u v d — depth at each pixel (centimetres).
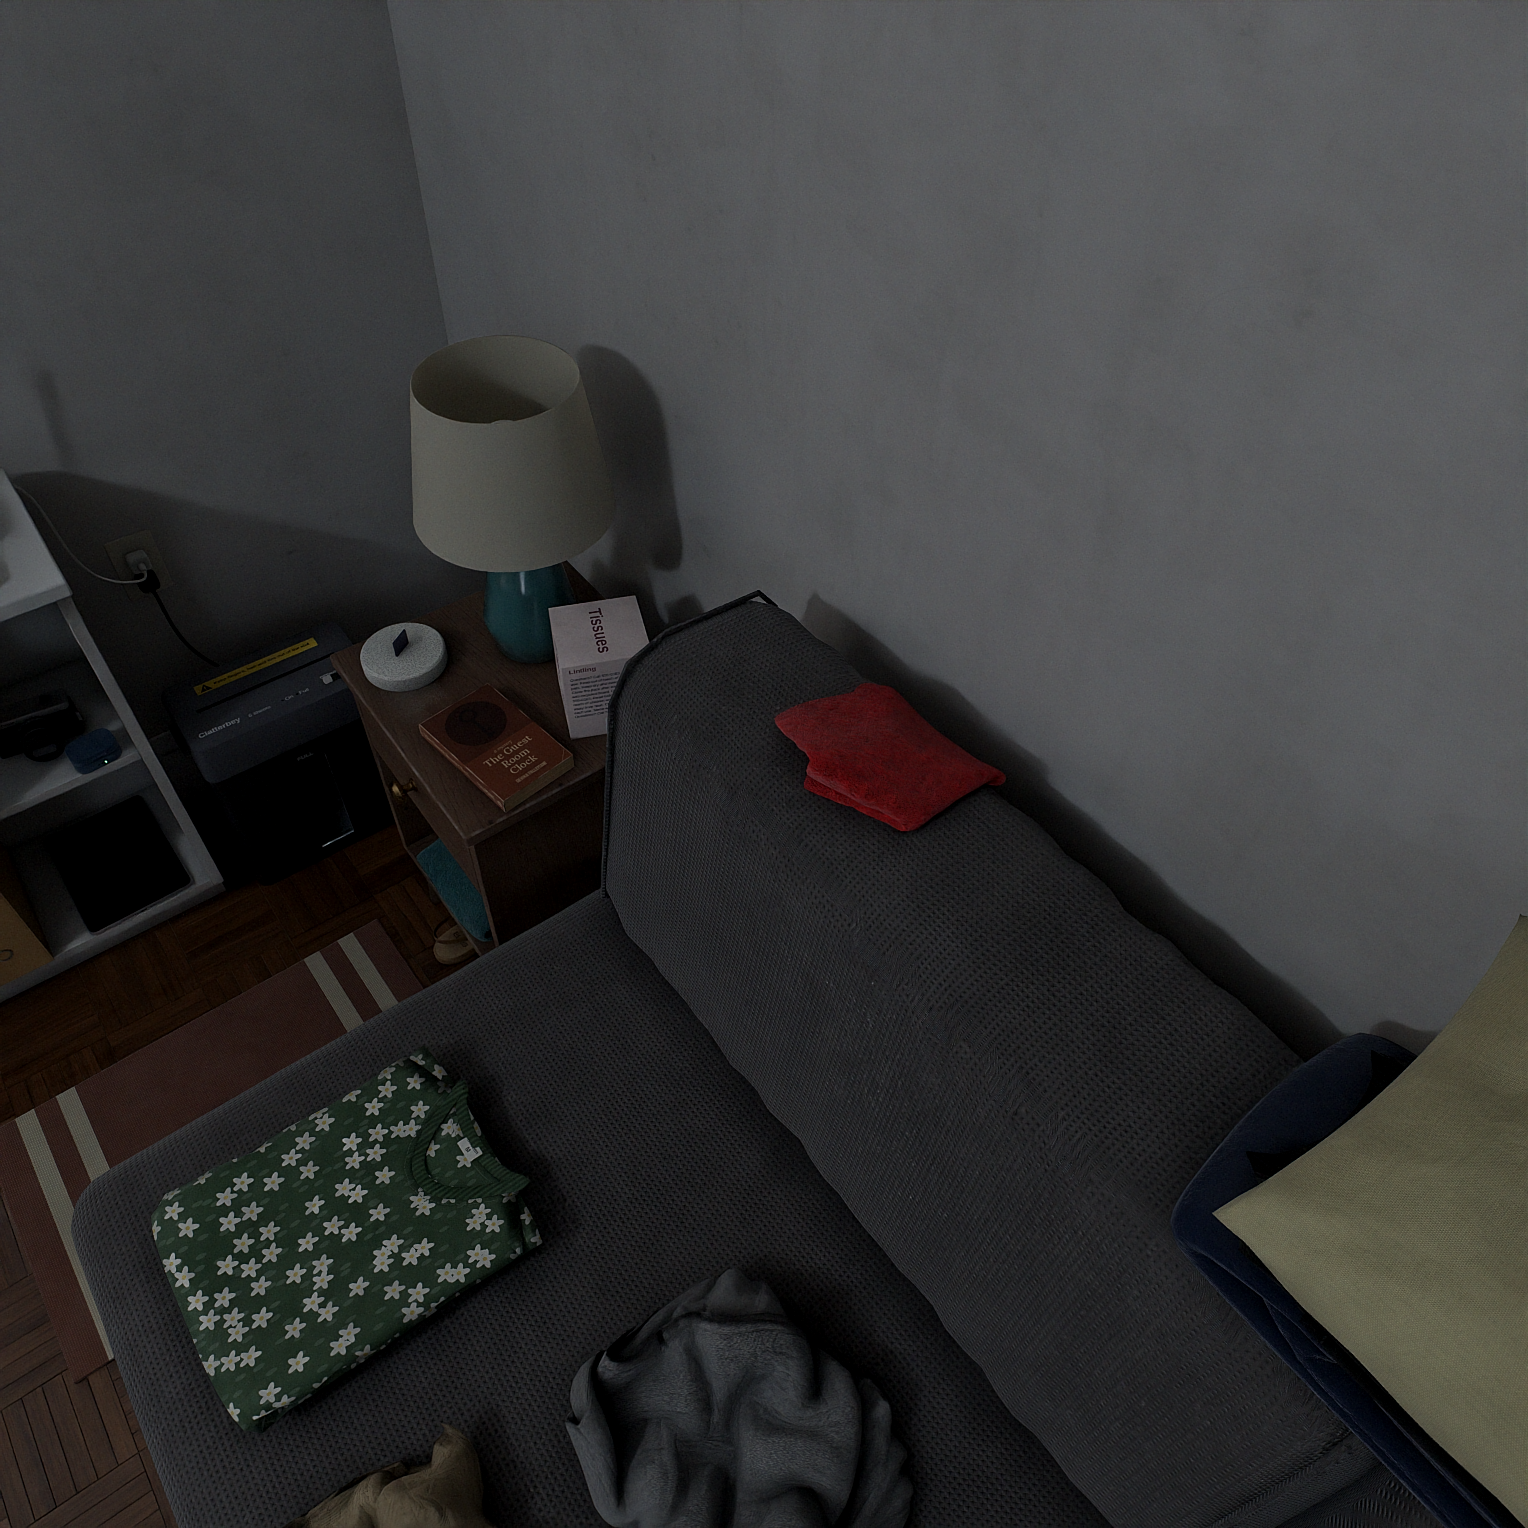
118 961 190.5
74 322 153.9
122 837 195.5
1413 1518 74.4
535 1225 114.5
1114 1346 89.4
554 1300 113.6
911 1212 107.4
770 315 116.0
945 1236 104.0
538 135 136.9
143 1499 140.7
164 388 166.6
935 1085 96.7
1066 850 116.1
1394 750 80.3
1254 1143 80.4
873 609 124.7
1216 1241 75.3
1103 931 95.7
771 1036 117.6
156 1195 119.2
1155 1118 84.6
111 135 143.3
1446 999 86.1
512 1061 130.4
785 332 115.3
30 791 162.9
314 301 172.3
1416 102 61.2
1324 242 68.5
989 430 98.4
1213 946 104.7
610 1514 98.0
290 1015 184.4
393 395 190.1
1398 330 67.3
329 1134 119.5
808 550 129.9
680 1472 99.5
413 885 202.3
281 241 164.0
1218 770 94.6
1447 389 66.6
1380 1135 62.3
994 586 107.0
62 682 177.1
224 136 151.2
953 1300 106.8
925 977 94.5
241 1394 102.7
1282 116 67.2
